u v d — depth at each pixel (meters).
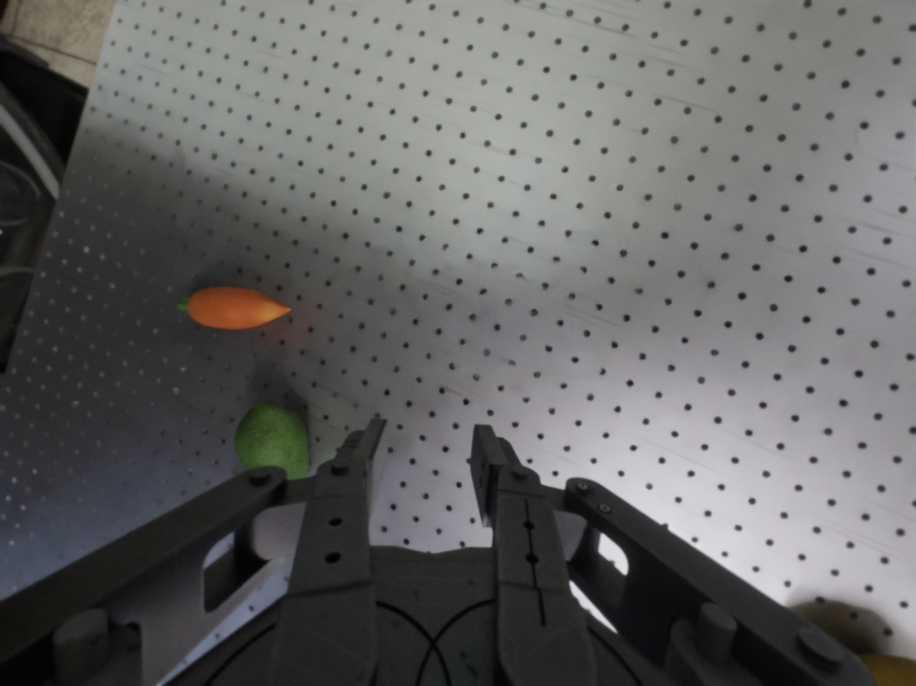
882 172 0.254
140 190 0.369
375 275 0.324
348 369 0.331
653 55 0.279
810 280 0.263
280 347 0.343
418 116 0.315
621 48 0.284
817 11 0.259
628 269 0.286
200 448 0.362
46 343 0.396
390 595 0.056
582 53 0.289
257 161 0.344
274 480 0.084
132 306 0.374
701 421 0.278
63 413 0.393
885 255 0.255
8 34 1.363
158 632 0.059
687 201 0.277
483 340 0.308
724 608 0.058
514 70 0.299
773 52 0.265
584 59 0.289
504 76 0.300
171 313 0.365
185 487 0.366
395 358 0.322
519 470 0.097
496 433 0.307
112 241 0.377
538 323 0.299
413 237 0.317
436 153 0.312
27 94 0.666
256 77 0.343
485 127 0.304
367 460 0.101
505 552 0.060
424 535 0.321
